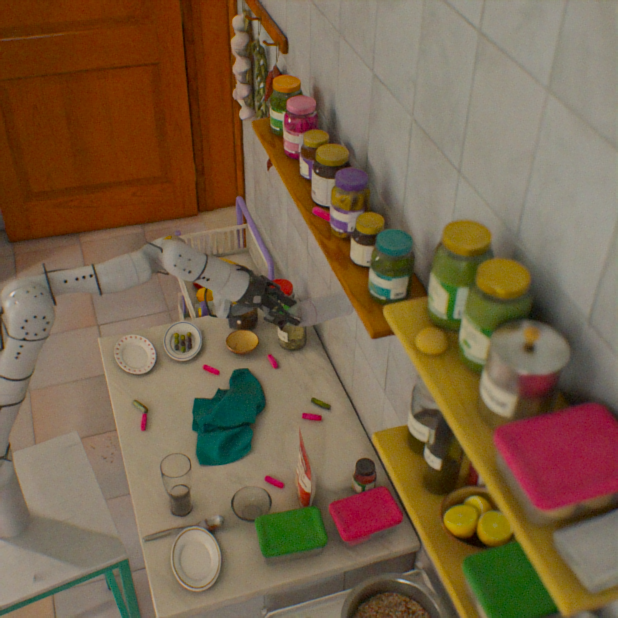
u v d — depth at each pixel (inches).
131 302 154.54
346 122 78.19
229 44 155.85
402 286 64.61
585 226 45.12
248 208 128.09
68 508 84.82
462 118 56.12
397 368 78.08
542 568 41.74
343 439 90.64
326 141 77.06
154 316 151.69
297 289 108.69
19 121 152.52
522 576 52.01
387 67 66.51
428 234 65.27
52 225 167.53
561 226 47.33
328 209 75.89
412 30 60.83
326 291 95.89
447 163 59.60
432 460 58.11
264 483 86.23
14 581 78.70
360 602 75.24
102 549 81.31
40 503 85.26
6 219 164.08
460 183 58.30
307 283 103.23
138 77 153.06
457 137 57.35
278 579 78.07
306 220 75.15
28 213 164.50
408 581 75.46
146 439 90.50
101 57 148.91
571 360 49.09
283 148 83.81
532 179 49.28
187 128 161.79
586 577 40.48
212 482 86.29
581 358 48.01
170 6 146.39
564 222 46.96
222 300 74.64
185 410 93.64
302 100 80.17
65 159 159.48
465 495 58.95
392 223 72.06
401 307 56.24
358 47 71.62
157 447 89.68
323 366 98.90
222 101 162.20
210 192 173.62
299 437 82.89
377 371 83.84
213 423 90.88
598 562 40.78
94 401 136.19
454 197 59.61
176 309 153.17
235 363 99.20
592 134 42.98
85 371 141.26
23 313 65.26
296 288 109.10
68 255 164.98
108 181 164.71
